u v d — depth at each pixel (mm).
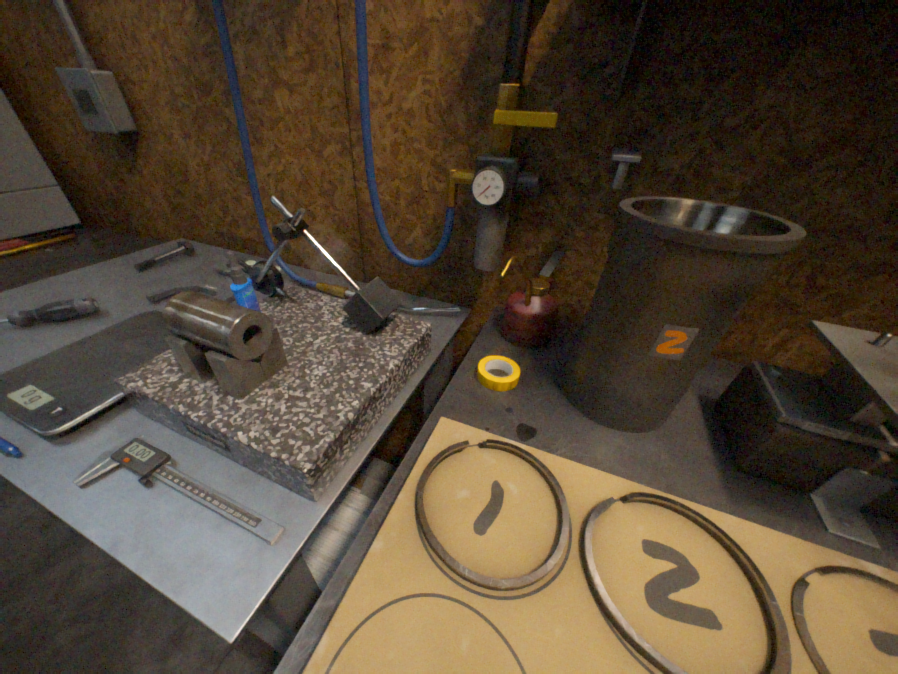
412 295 736
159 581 293
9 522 1151
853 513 341
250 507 348
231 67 547
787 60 364
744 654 229
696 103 409
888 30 329
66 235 997
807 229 431
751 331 519
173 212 931
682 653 229
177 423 398
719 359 552
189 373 407
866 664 227
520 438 405
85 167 981
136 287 722
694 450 402
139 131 814
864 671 224
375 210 580
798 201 420
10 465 377
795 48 357
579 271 574
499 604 247
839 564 277
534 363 526
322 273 811
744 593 258
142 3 629
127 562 304
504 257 615
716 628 240
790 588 262
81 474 363
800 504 351
